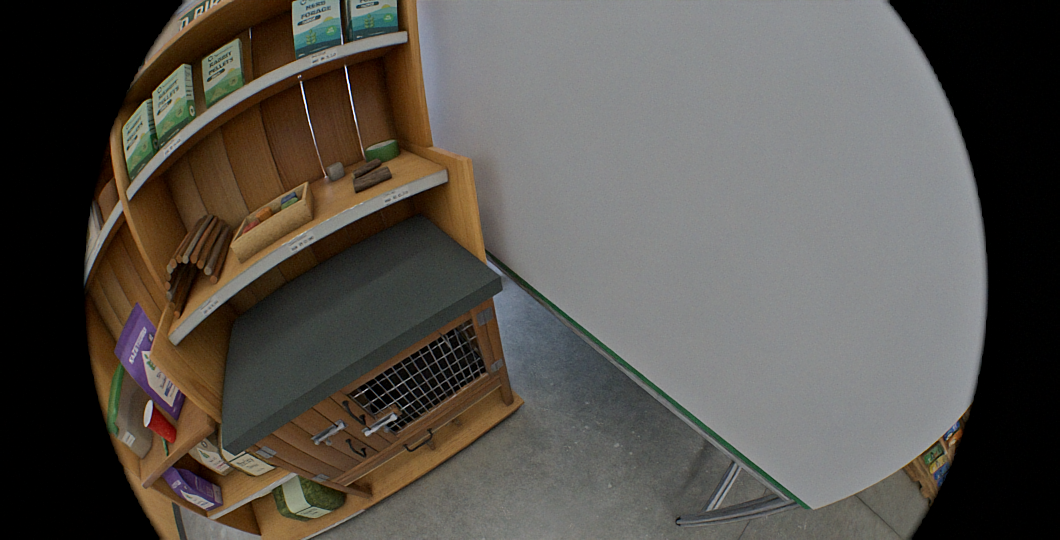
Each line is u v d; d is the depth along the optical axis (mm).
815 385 223
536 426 1134
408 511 819
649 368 497
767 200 215
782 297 241
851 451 165
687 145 261
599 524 803
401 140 736
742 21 128
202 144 287
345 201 484
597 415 1160
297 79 384
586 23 253
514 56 373
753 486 783
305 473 478
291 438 414
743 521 674
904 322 97
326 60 330
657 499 849
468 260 661
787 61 120
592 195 417
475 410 1073
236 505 325
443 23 444
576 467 991
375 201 489
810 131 142
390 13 357
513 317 1598
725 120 210
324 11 253
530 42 333
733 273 287
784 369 263
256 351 448
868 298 141
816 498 220
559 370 1342
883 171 88
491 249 807
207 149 310
